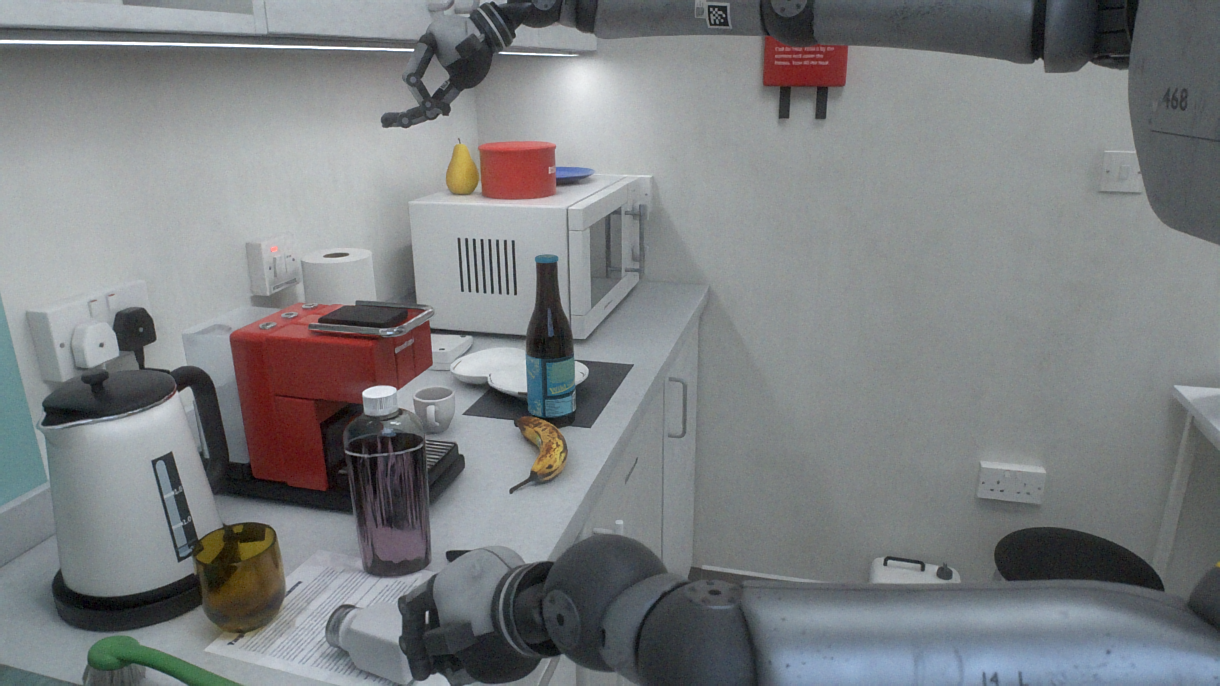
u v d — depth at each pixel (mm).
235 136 1212
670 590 425
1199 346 1764
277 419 962
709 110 1884
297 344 918
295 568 875
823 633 377
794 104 1832
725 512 2197
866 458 2046
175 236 1113
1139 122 670
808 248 1923
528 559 890
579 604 437
